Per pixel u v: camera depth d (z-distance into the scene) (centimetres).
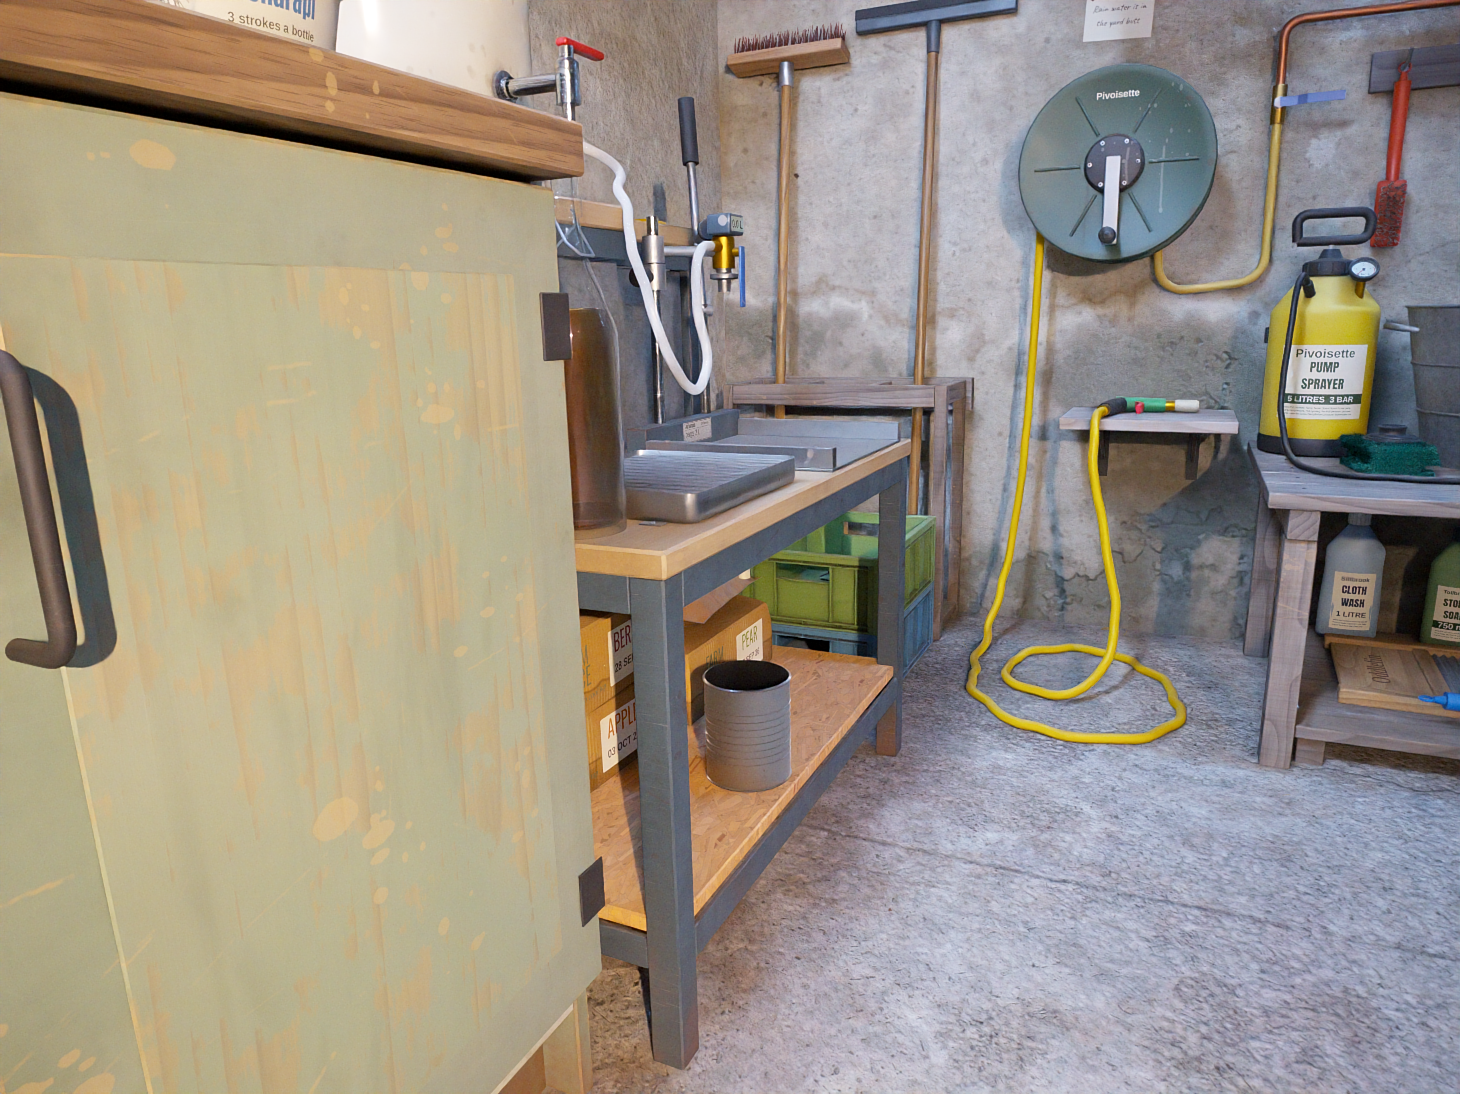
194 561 46.9
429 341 60.4
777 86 224.8
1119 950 108.1
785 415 242.2
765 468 103.0
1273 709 148.2
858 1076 91.2
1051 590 223.0
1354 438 159.5
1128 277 201.7
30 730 40.7
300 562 52.7
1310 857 125.1
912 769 153.2
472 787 67.6
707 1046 95.6
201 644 47.6
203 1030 49.2
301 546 52.7
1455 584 175.0
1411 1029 94.4
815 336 234.2
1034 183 189.0
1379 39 174.5
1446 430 156.4
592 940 84.4
